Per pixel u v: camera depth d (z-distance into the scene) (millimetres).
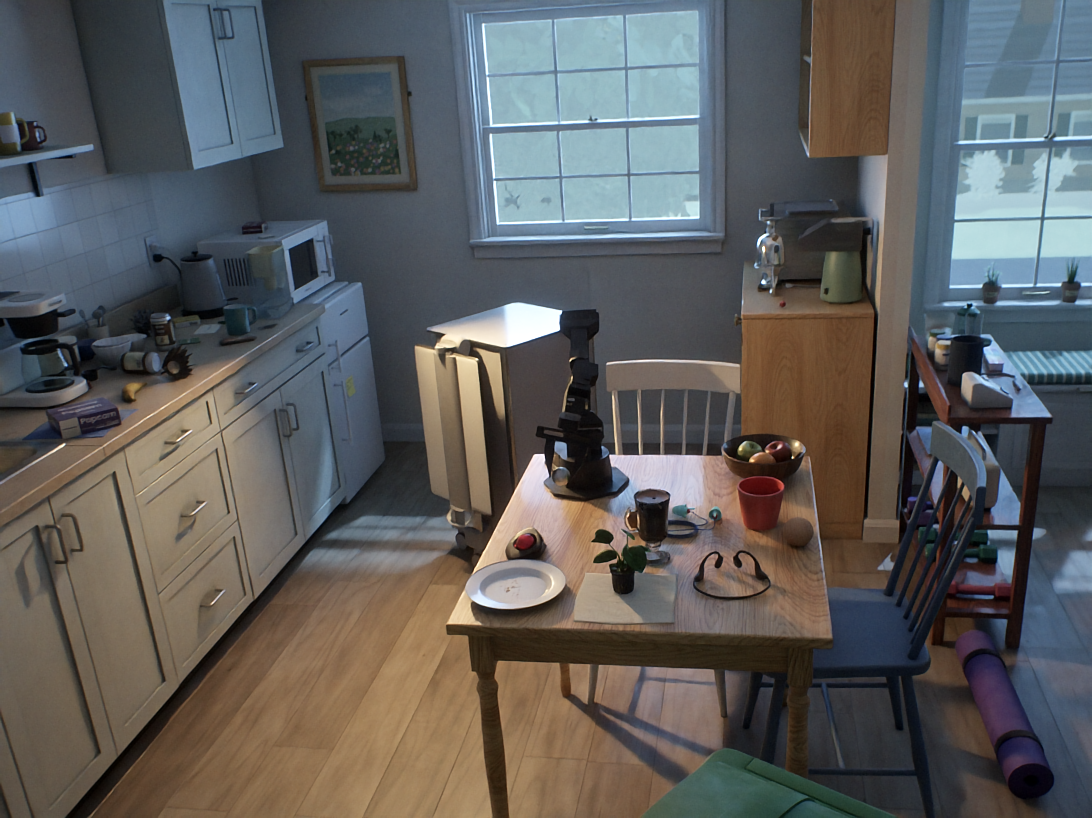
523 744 2882
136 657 2855
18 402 2959
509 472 3643
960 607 3196
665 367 3106
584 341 2551
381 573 3866
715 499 2527
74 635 2581
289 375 3772
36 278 3323
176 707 3137
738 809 1420
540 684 3145
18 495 2371
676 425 4901
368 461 4597
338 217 4779
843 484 3832
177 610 3059
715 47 4248
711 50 4253
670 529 2388
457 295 4832
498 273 4761
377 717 3035
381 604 3650
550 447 2390
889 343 3604
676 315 4706
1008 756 2592
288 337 3761
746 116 4339
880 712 2928
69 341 3295
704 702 3016
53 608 2513
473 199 4638
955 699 2965
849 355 3647
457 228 4712
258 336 3595
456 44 4395
